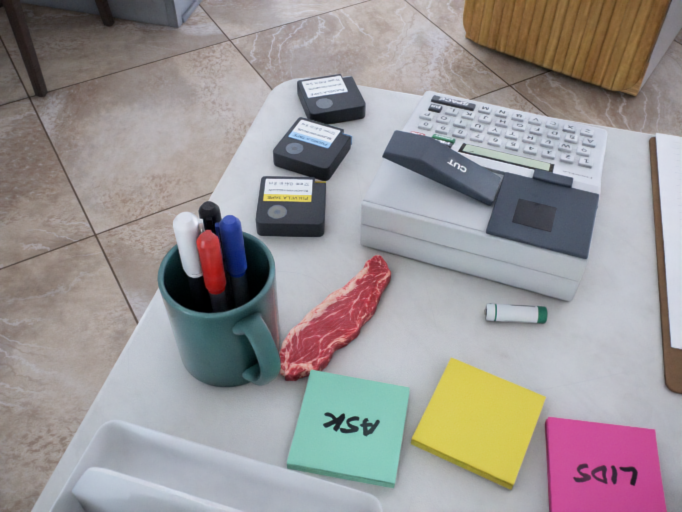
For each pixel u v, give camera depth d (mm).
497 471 498
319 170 698
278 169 717
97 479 425
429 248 618
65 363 1435
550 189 616
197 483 495
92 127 1931
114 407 537
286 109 782
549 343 582
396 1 2397
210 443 519
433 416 526
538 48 2081
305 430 517
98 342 1469
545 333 588
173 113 1977
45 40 2209
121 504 446
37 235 1665
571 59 2045
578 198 609
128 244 1651
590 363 570
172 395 545
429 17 2332
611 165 729
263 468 474
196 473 498
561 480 495
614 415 539
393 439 513
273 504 485
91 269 1599
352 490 460
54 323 1499
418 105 731
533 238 577
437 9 2366
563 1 1951
